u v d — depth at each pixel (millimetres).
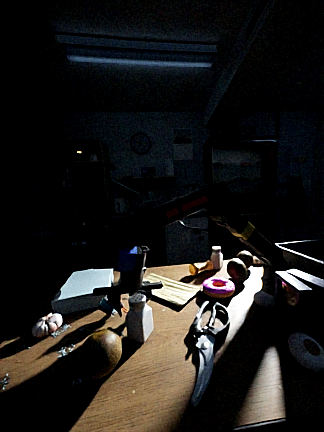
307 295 342
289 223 2747
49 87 1782
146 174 2058
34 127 2188
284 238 2875
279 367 310
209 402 264
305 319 350
